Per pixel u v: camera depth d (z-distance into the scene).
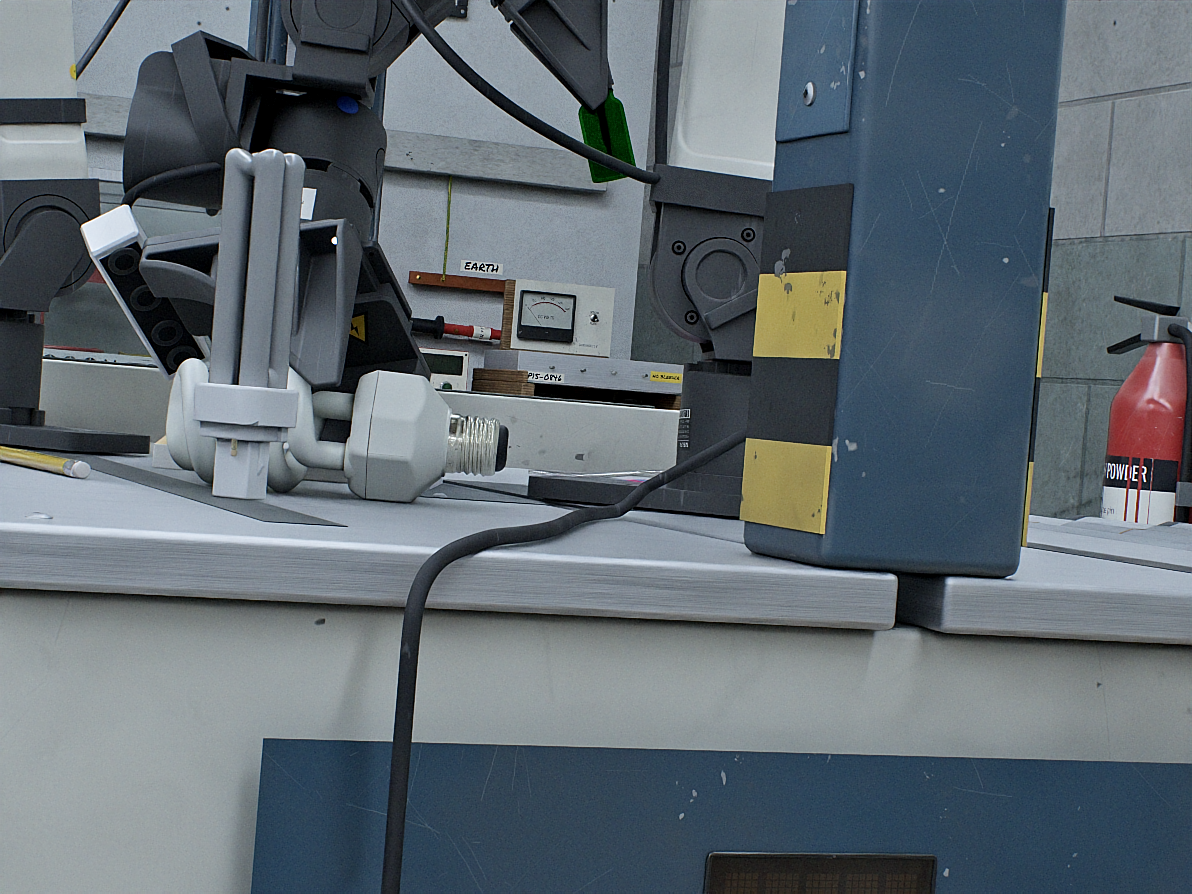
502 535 0.824
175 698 0.790
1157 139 3.453
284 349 1.006
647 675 0.848
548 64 1.593
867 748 0.880
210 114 1.187
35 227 1.398
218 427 0.999
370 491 1.088
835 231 0.861
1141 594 0.902
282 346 1.005
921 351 0.865
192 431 1.070
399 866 0.774
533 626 0.832
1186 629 0.909
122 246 1.159
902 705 0.884
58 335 4.766
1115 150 3.549
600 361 4.512
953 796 0.877
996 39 0.870
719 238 1.199
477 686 0.826
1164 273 3.415
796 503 0.874
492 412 1.771
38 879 0.777
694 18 1.218
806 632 0.869
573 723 0.839
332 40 1.177
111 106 4.733
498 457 1.093
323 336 1.084
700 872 0.843
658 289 1.198
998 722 0.899
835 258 0.859
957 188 0.867
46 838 0.777
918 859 0.873
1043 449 3.672
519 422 1.778
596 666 0.841
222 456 1.005
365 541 0.804
